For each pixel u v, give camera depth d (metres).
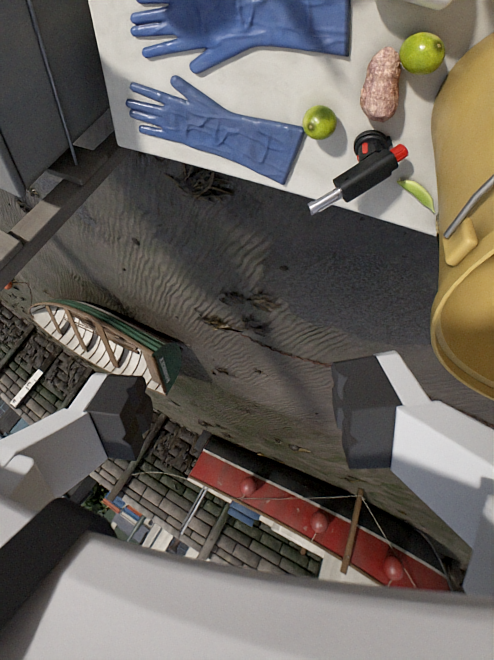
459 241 0.108
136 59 0.452
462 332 0.149
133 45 0.438
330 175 0.364
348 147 0.325
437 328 0.139
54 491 0.054
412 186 0.283
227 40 0.340
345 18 0.240
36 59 0.515
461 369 0.138
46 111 0.570
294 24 0.279
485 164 0.117
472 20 0.166
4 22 0.438
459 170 0.145
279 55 0.318
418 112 0.243
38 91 0.540
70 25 0.558
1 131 0.499
